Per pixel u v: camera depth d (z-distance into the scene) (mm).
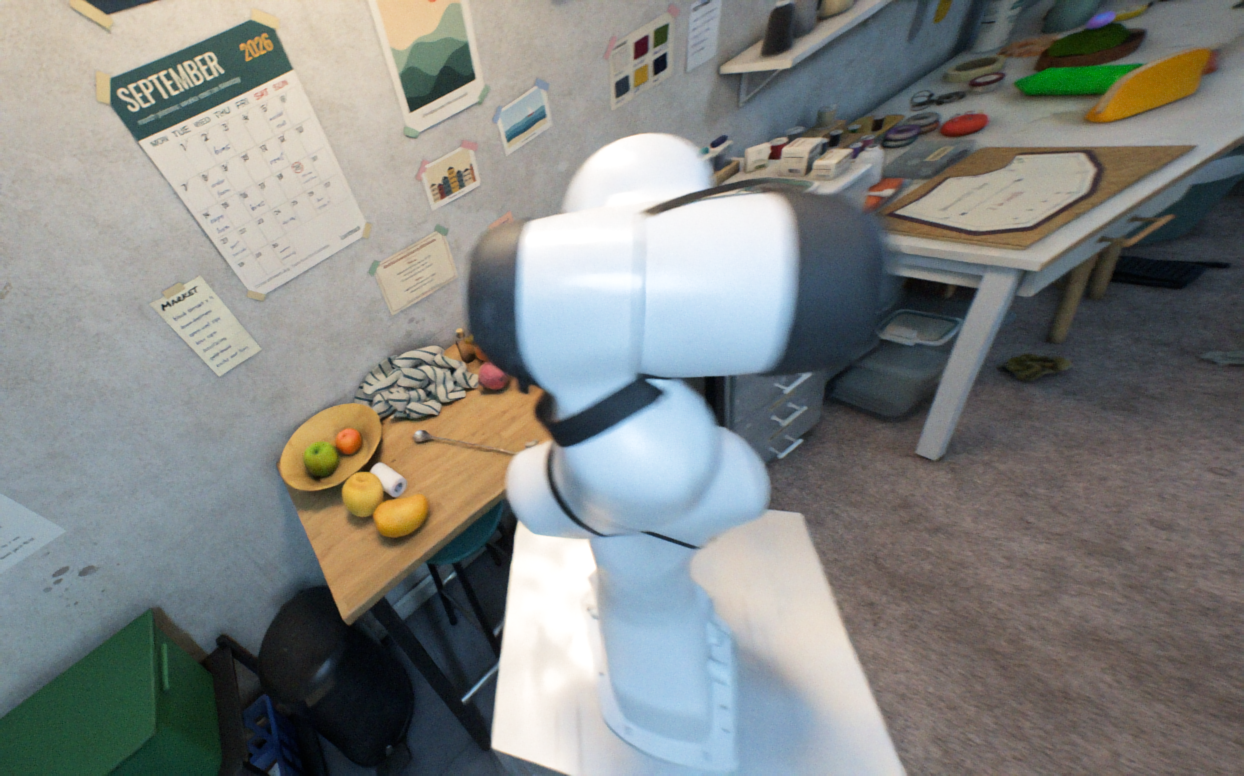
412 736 1530
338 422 1248
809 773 625
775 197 281
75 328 936
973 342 1404
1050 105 1600
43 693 1142
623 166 352
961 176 1471
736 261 259
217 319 1046
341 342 1216
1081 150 1413
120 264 928
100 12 798
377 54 1002
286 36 917
